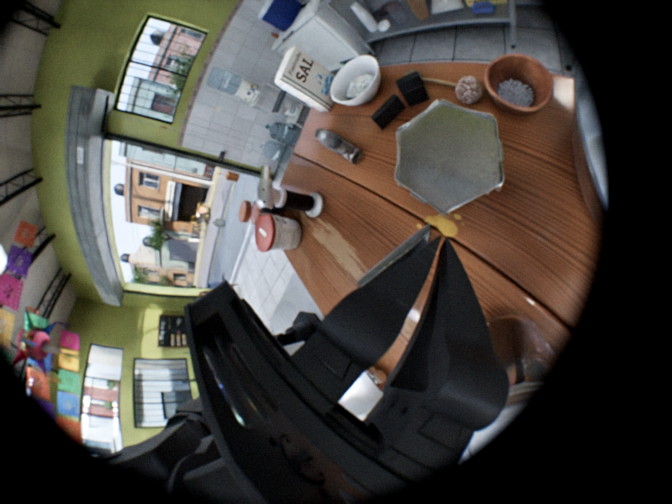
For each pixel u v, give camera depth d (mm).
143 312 2555
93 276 1484
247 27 1529
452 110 108
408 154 154
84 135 957
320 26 1053
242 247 3330
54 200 1086
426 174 134
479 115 83
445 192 114
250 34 1595
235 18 1406
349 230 273
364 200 259
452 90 137
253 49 1717
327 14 948
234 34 1521
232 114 2030
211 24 1340
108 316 1880
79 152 981
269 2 1022
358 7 808
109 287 1692
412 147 151
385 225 217
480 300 79
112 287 1733
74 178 1026
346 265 259
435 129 127
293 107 2056
